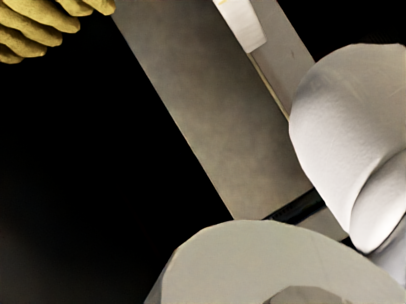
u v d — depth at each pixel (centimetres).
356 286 5.2
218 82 90.4
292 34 80.5
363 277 5.3
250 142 89.9
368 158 9.8
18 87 149.8
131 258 154.5
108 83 174.3
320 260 5.2
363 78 10.3
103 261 137.3
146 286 152.9
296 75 80.2
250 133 89.9
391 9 248.5
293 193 89.2
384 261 9.6
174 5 91.2
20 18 54.4
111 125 211.6
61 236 125.0
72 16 62.0
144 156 226.6
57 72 157.0
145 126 231.9
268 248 5.1
